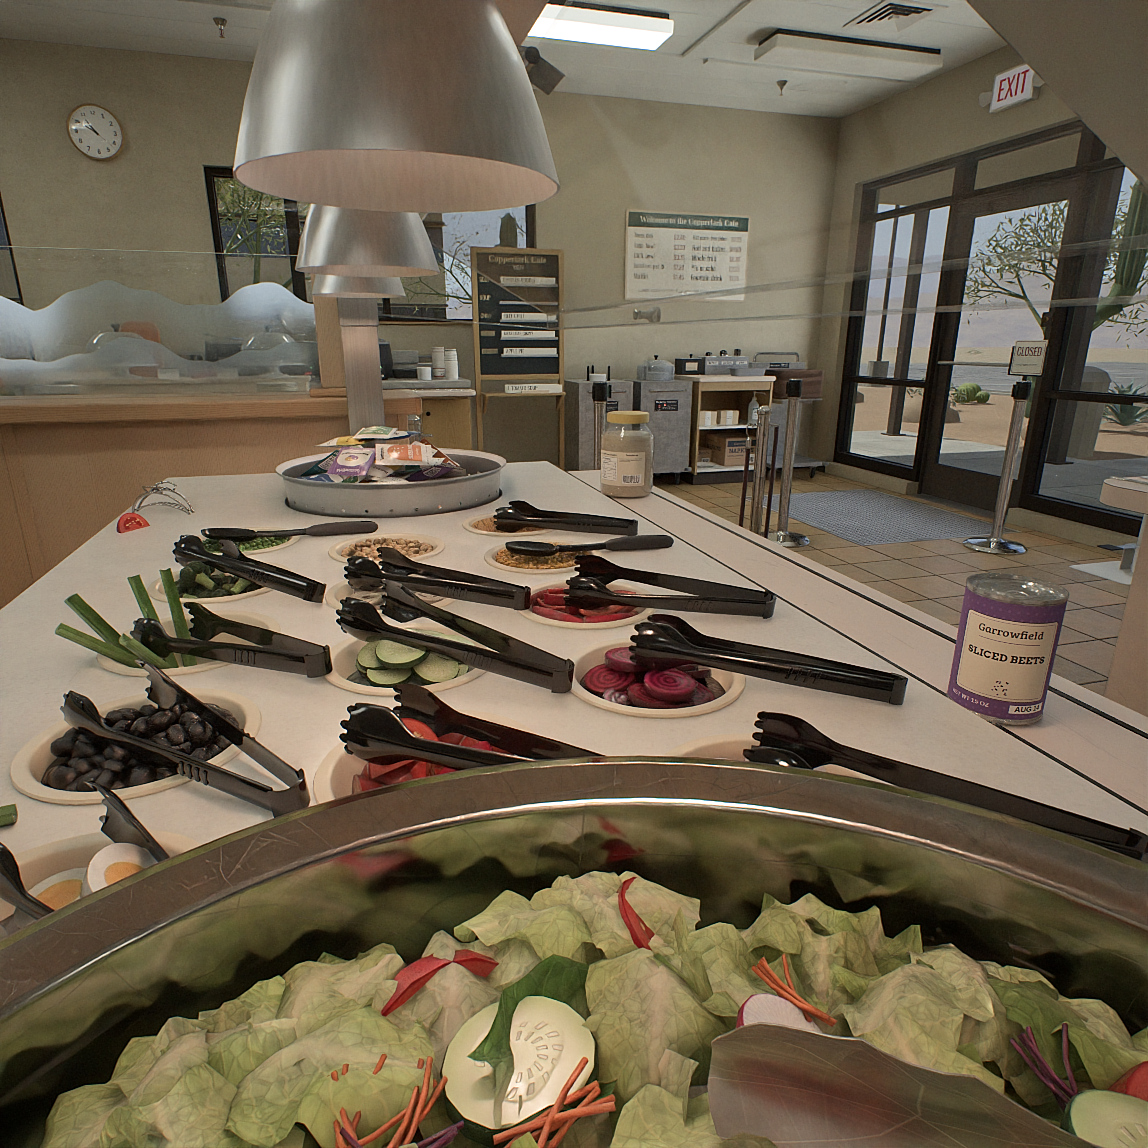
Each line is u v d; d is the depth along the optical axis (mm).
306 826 279
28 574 1756
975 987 230
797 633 766
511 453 6422
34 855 428
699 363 6428
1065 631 3196
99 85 4914
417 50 315
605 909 267
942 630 844
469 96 324
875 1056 156
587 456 6015
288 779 492
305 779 474
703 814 307
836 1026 230
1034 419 4915
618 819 308
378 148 311
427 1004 223
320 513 1285
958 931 279
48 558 1758
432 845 293
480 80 328
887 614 893
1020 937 267
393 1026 218
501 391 6243
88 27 4548
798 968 249
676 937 260
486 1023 214
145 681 655
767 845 303
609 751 545
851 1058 162
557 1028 210
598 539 1126
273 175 406
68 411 1647
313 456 1530
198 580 882
